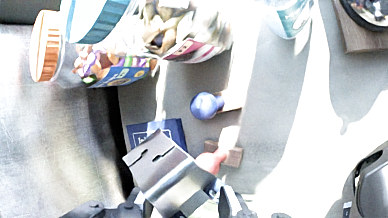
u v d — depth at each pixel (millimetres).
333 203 193
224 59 262
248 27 240
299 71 212
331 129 196
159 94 326
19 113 229
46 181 252
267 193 245
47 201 243
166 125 303
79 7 117
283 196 230
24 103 238
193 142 301
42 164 252
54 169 270
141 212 96
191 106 219
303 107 214
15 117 222
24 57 238
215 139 281
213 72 273
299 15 142
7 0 164
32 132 246
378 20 111
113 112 401
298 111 217
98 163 353
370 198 126
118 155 398
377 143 160
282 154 232
